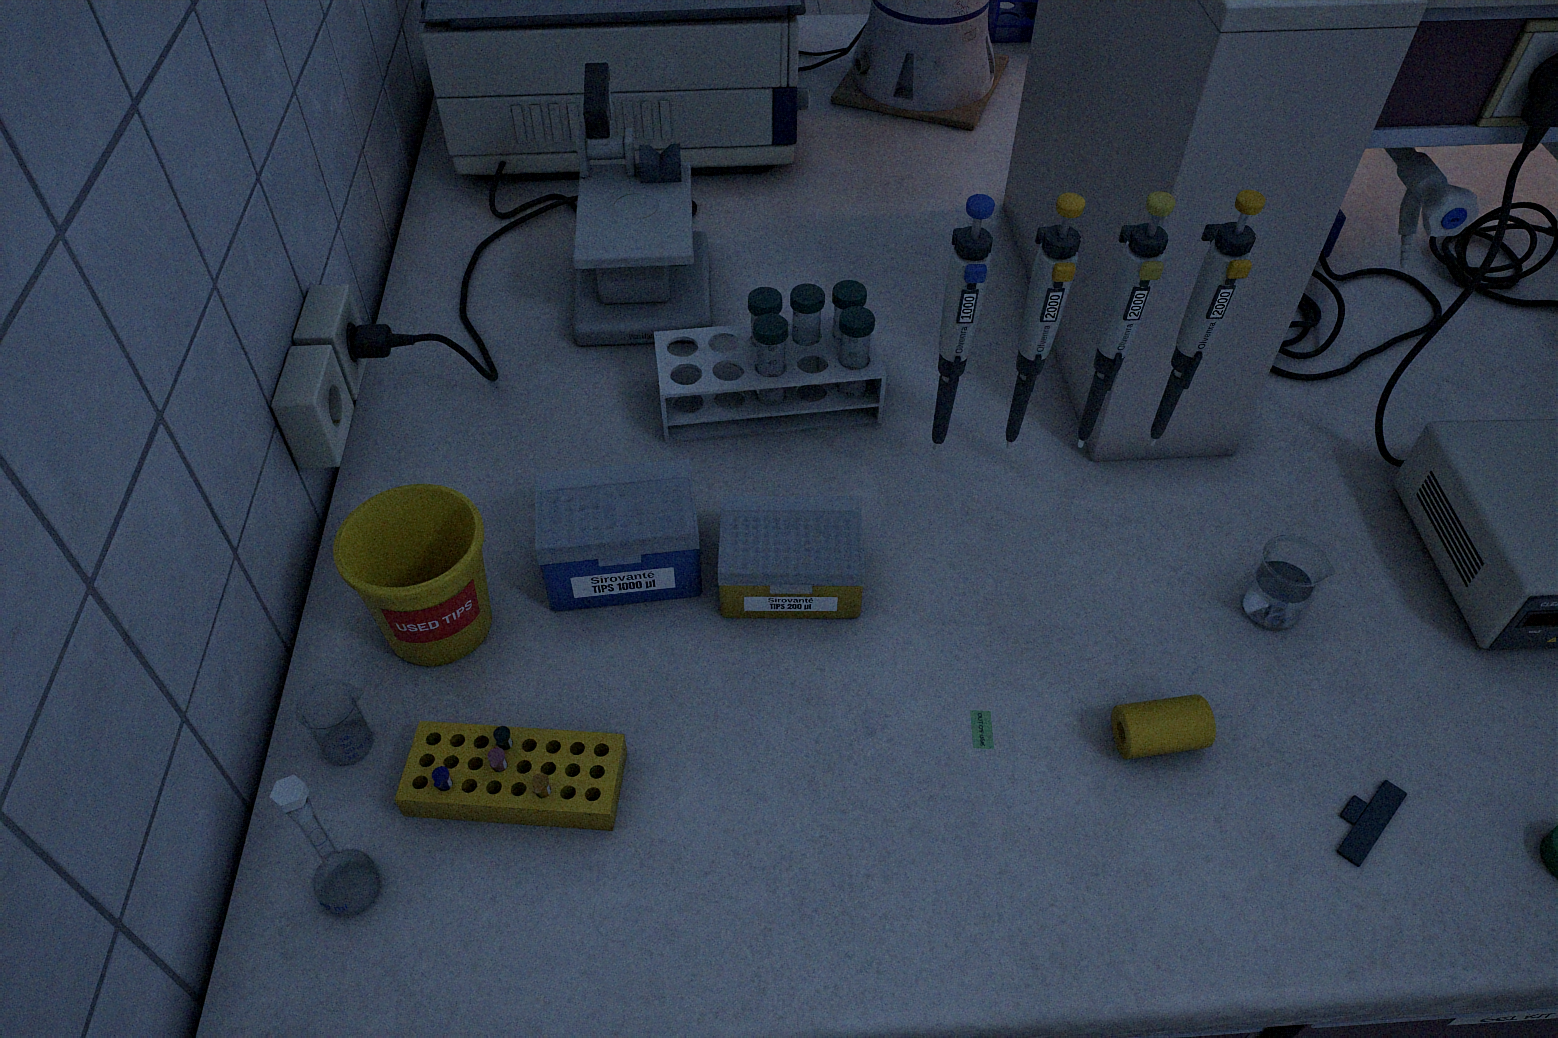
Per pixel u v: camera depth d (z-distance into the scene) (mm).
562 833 882
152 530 781
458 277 1341
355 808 896
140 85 794
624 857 870
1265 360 1058
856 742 936
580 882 857
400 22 1500
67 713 672
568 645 998
